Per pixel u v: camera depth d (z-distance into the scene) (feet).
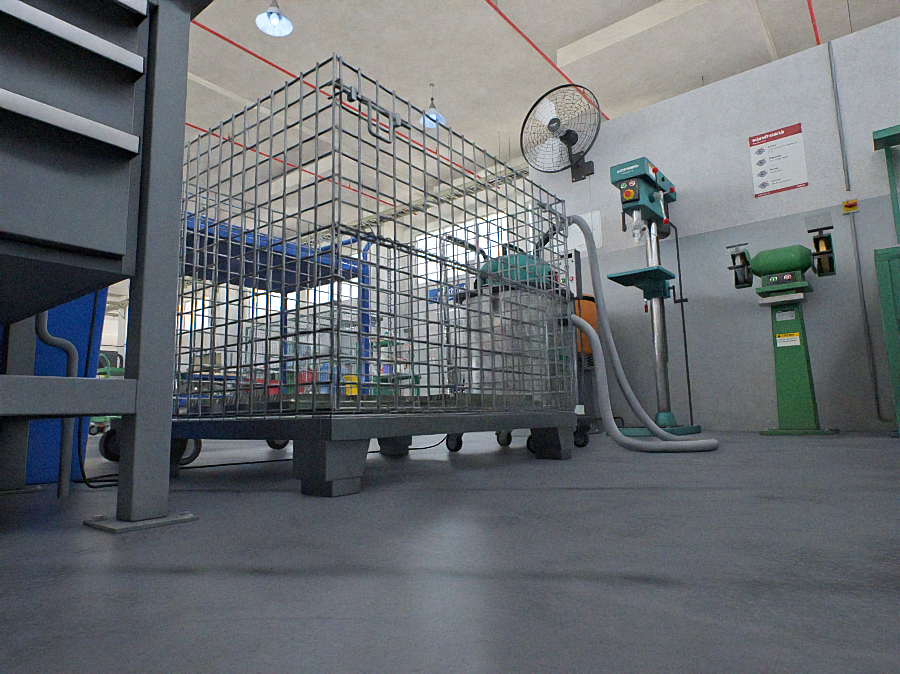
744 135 12.328
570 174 14.933
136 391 2.553
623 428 10.722
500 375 6.868
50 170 2.376
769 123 12.039
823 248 10.033
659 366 11.901
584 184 14.647
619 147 14.135
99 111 2.554
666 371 11.882
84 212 2.462
